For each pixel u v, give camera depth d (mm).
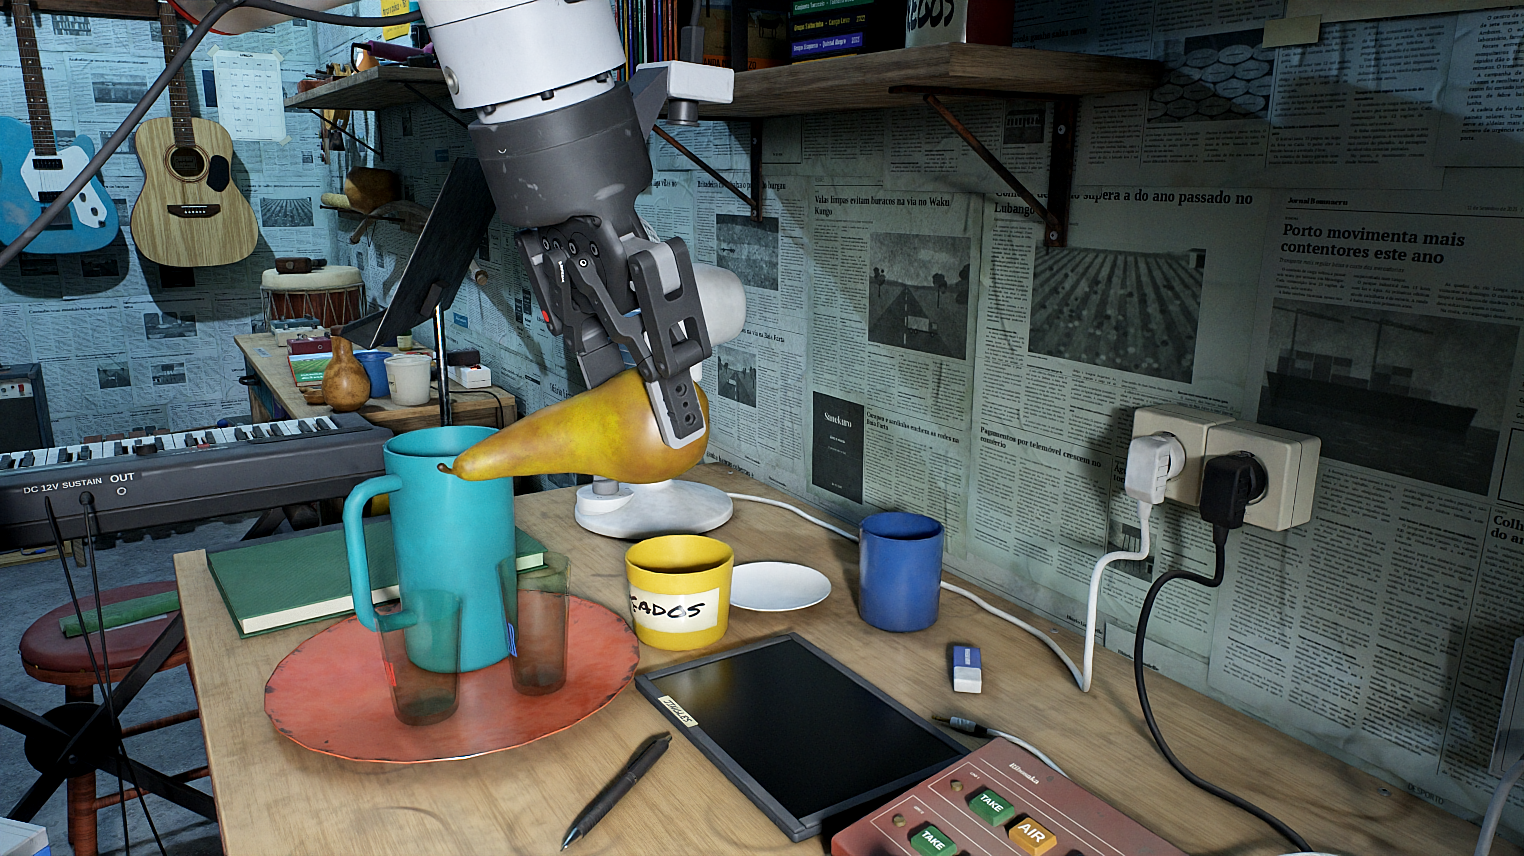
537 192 440
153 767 2110
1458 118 622
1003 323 966
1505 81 599
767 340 1327
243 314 3675
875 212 1108
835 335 1198
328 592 969
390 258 3088
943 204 1017
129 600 1787
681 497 1221
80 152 3224
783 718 772
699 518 1189
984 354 992
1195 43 763
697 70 479
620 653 868
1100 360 876
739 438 1421
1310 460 718
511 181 442
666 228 1530
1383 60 655
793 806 666
